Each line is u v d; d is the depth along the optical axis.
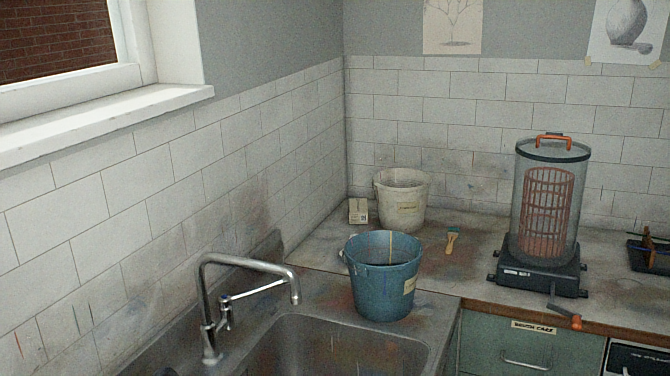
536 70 1.798
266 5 1.486
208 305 1.252
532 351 1.509
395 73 1.998
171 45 1.267
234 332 1.405
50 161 0.899
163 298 1.216
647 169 1.771
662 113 1.695
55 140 0.872
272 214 1.660
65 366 0.978
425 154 2.067
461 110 1.949
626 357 1.415
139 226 1.117
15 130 0.911
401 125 2.063
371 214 2.081
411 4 1.884
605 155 1.808
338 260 1.748
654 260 1.665
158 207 1.166
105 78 1.163
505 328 1.517
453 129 1.987
